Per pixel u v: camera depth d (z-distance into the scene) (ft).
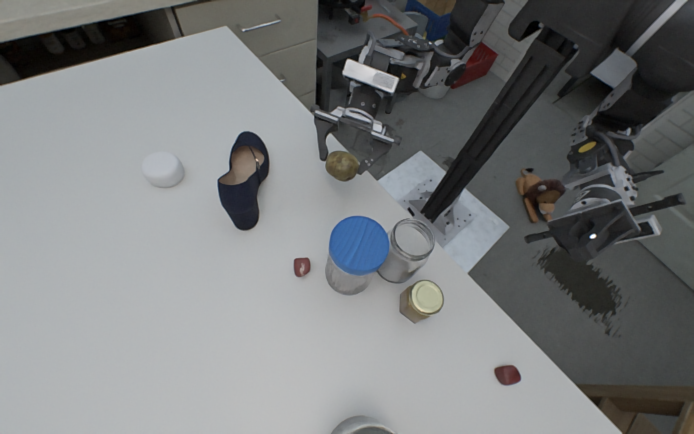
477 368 1.635
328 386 1.494
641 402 3.115
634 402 3.185
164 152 1.865
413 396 1.526
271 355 1.525
